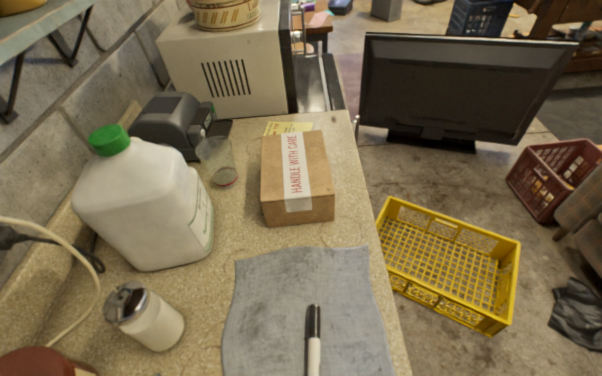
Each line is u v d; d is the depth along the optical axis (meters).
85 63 0.646
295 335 0.437
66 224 0.542
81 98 0.628
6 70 0.473
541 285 1.316
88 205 0.390
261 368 0.411
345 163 0.683
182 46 0.764
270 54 0.785
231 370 0.412
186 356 0.430
